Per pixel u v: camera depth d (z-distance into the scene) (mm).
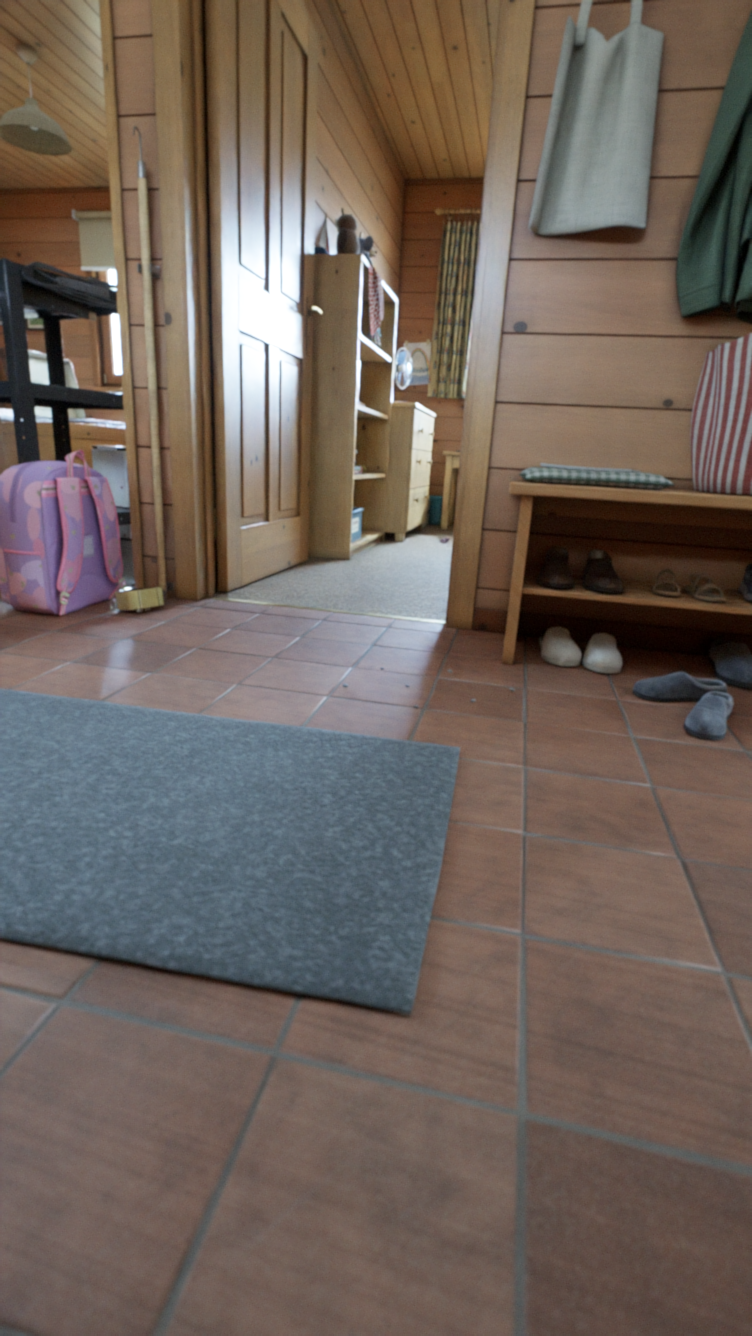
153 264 1844
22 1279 384
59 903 681
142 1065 520
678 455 1697
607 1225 429
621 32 1438
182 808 874
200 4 1732
